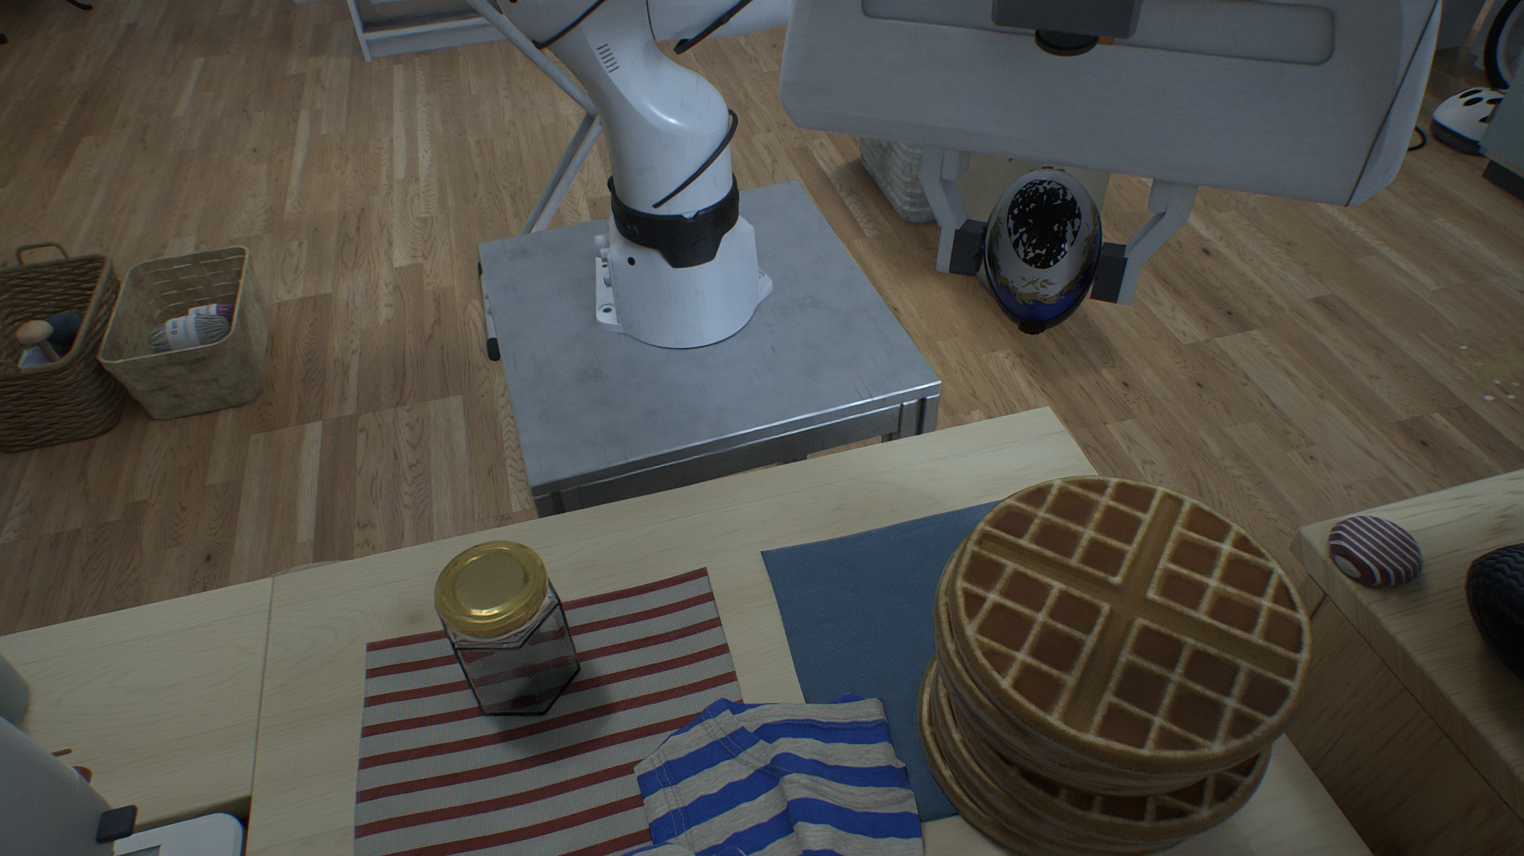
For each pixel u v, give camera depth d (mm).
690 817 557
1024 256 346
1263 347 1990
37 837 418
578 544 710
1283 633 465
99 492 1789
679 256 883
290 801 573
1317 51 280
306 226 2436
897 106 329
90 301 1887
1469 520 595
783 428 875
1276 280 2154
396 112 2880
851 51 327
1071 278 346
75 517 1745
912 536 704
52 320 1956
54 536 1714
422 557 705
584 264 1055
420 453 1839
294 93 2999
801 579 680
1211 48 290
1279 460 1761
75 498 1779
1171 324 2052
